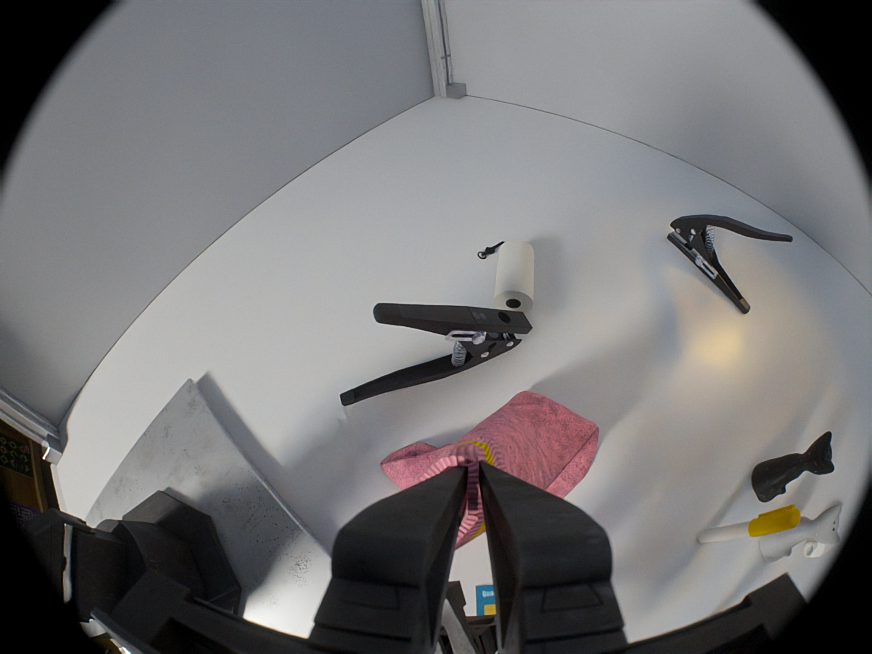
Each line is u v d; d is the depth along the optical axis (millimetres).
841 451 210
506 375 353
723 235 429
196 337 437
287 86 506
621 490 273
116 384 410
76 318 375
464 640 119
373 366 378
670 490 262
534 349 366
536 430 277
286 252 506
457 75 754
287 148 587
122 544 183
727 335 338
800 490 213
